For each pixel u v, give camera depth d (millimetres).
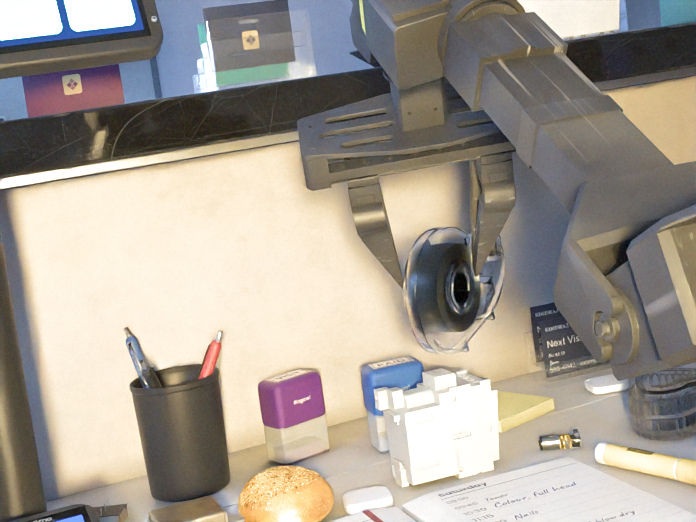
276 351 1130
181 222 1087
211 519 861
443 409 939
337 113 724
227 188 1102
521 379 1221
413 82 576
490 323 1221
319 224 1140
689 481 857
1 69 711
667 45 1103
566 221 1251
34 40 721
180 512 874
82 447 1062
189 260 1092
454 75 556
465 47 540
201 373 1002
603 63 1077
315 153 692
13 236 1029
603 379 1145
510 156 705
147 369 973
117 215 1063
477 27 550
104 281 1062
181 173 1084
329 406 1155
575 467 909
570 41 1062
